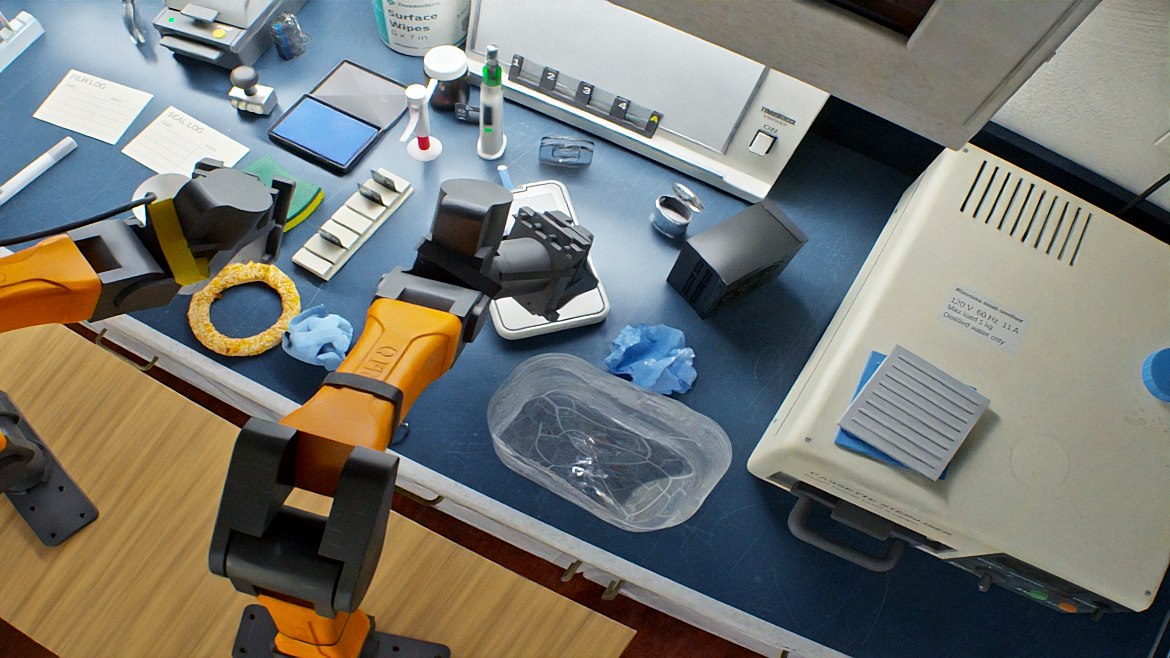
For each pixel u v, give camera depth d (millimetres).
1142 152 901
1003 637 943
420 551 936
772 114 970
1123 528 822
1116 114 871
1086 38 800
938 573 963
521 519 952
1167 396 851
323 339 964
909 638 937
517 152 1091
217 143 1066
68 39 1106
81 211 1027
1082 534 818
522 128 1103
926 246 904
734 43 622
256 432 544
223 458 951
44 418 947
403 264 1034
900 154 1089
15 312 638
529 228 860
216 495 937
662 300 1043
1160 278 917
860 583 954
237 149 1065
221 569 556
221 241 746
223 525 547
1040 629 949
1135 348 887
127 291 698
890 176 1121
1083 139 931
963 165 940
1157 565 812
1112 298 903
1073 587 823
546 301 867
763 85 940
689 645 1734
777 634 931
